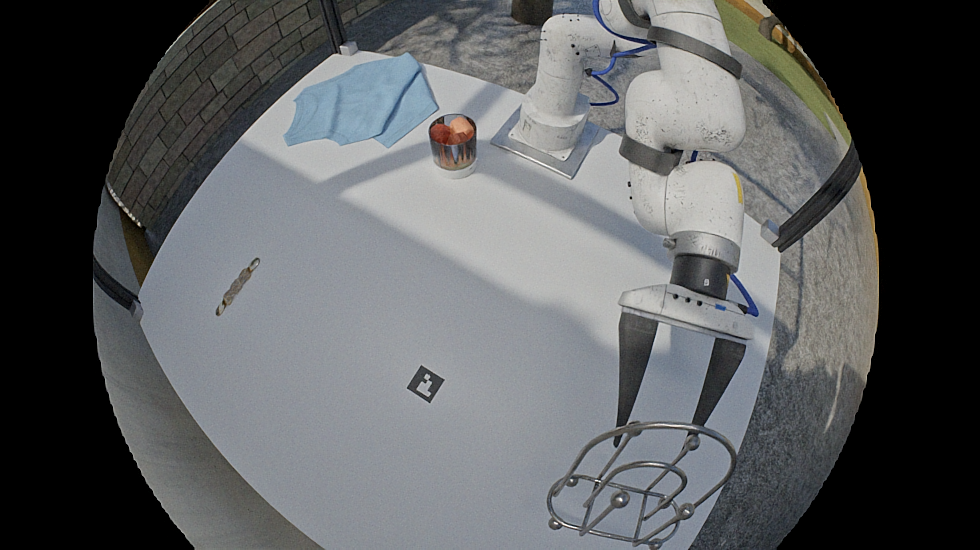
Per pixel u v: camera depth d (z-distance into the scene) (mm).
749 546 949
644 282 573
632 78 2091
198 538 272
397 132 689
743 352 271
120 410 324
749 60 2605
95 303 411
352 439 475
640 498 440
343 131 695
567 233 605
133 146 1087
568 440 481
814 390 1272
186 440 586
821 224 1713
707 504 423
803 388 1286
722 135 233
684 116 243
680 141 267
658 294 279
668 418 488
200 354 509
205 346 516
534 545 418
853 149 234
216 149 1864
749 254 599
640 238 604
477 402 502
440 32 2270
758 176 1813
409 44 2203
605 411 496
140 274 1119
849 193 1952
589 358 526
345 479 451
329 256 585
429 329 541
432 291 564
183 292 555
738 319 269
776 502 1040
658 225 316
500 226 608
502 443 480
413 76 740
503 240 598
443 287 566
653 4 209
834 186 357
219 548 314
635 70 2139
